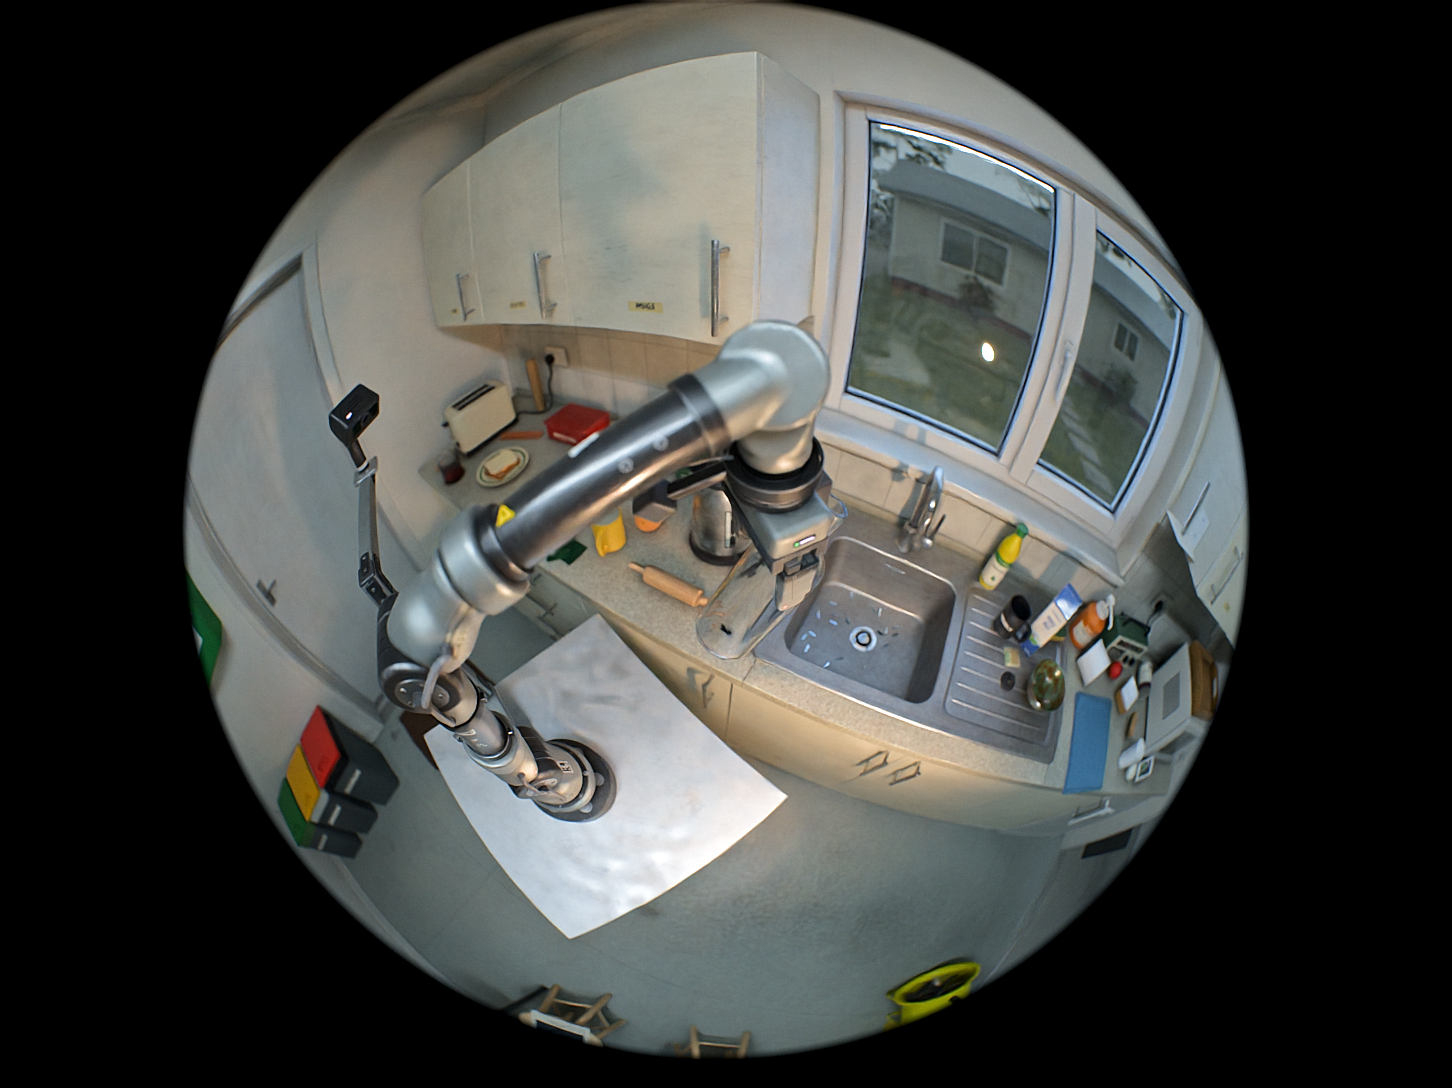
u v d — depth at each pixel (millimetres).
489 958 452
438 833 957
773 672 776
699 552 960
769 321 188
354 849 572
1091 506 683
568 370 1326
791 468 254
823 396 199
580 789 500
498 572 186
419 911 507
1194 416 235
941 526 971
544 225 585
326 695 894
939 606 954
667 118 329
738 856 1111
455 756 575
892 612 1055
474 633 210
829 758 938
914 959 521
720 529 876
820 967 626
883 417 977
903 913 781
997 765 563
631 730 670
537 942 653
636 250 564
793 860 1084
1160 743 276
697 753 643
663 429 194
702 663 800
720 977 624
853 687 742
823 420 1009
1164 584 487
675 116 323
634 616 864
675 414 194
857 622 1039
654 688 732
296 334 507
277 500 674
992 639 792
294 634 811
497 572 185
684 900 954
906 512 1011
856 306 823
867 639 999
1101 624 633
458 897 713
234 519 417
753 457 252
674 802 574
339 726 899
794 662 788
